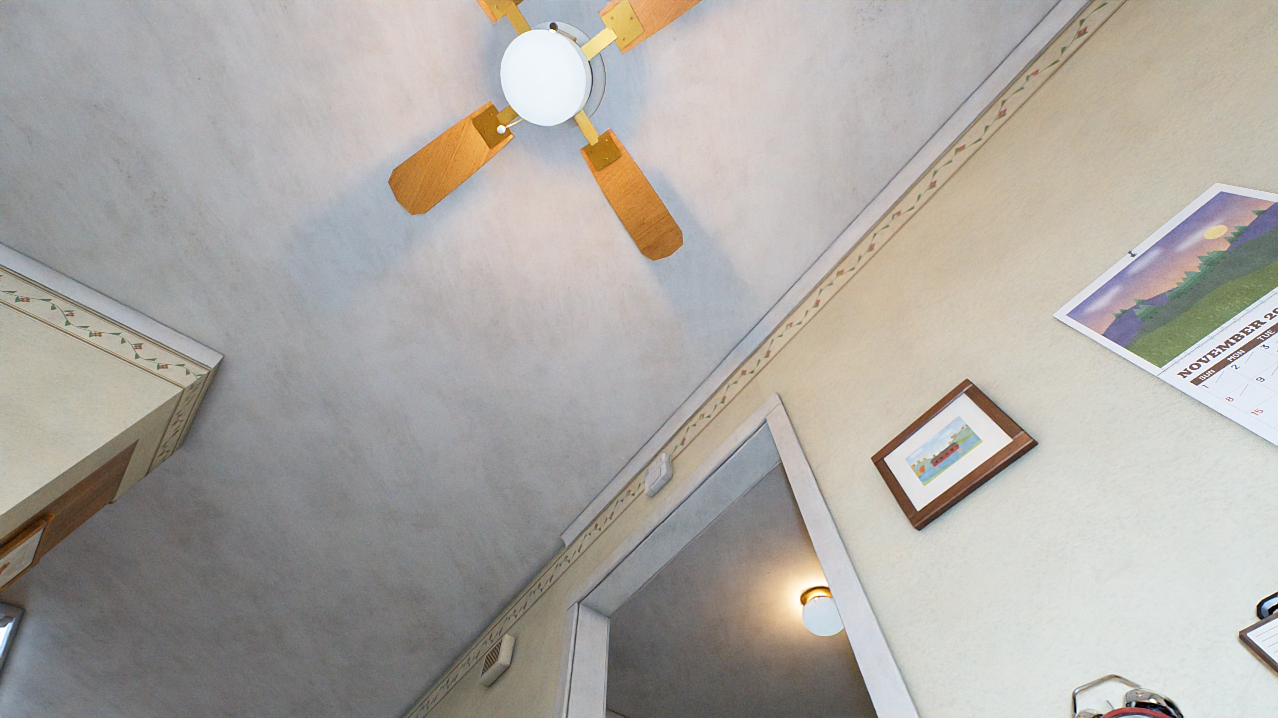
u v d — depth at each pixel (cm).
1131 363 82.6
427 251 173.3
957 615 83.4
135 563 239.2
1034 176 120.7
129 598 249.6
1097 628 68.9
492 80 150.5
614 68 149.0
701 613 255.1
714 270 176.1
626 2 124.2
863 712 291.4
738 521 227.8
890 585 95.2
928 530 94.9
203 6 143.1
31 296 170.3
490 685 218.2
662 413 202.3
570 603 194.0
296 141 158.2
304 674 276.6
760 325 184.3
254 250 173.4
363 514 226.2
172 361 182.2
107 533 230.8
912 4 142.3
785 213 167.4
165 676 276.6
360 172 162.1
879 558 100.0
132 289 179.8
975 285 117.2
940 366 112.8
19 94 153.2
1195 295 80.1
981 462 92.1
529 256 174.0
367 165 161.2
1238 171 85.6
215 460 212.9
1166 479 71.4
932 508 94.6
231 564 239.8
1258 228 78.3
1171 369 77.2
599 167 142.1
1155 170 97.2
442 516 226.8
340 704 288.7
